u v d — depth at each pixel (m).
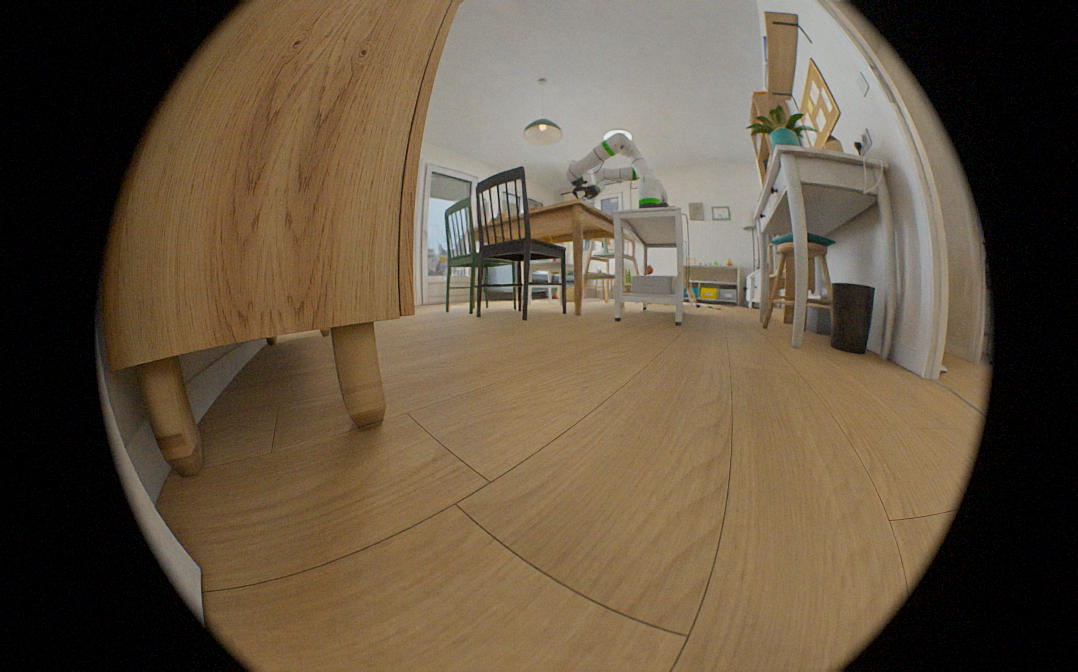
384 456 0.217
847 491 0.087
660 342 0.781
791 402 0.283
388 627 0.055
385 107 0.181
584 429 0.294
